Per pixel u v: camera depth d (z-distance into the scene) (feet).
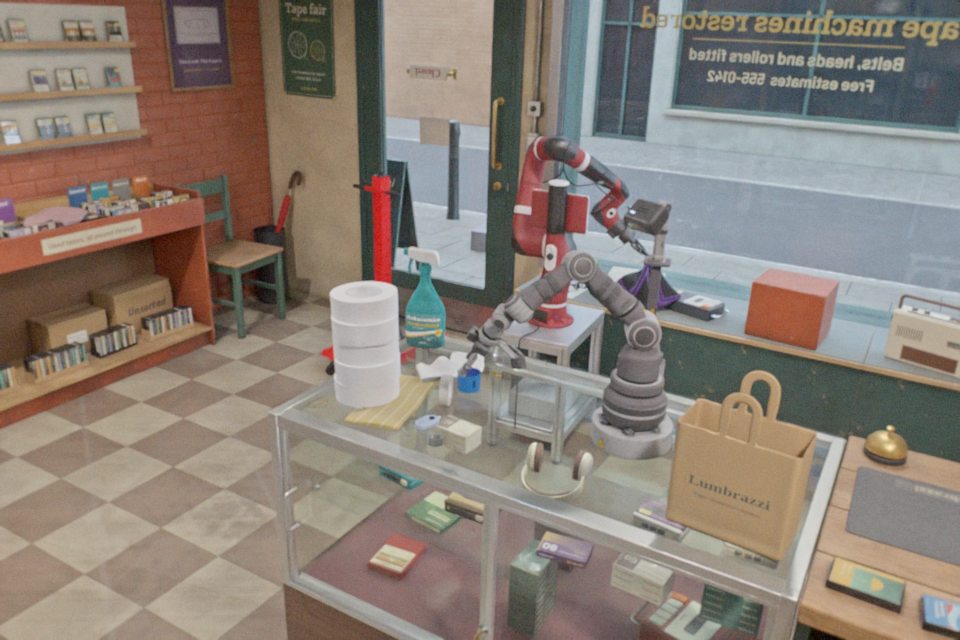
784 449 4.420
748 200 28.226
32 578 8.450
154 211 12.675
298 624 6.349
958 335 9.650
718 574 4.205
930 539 4.483
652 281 6.129
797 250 22.048
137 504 9.769
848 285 19.160
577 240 22.292
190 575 8.582
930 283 19.537
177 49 14.114
